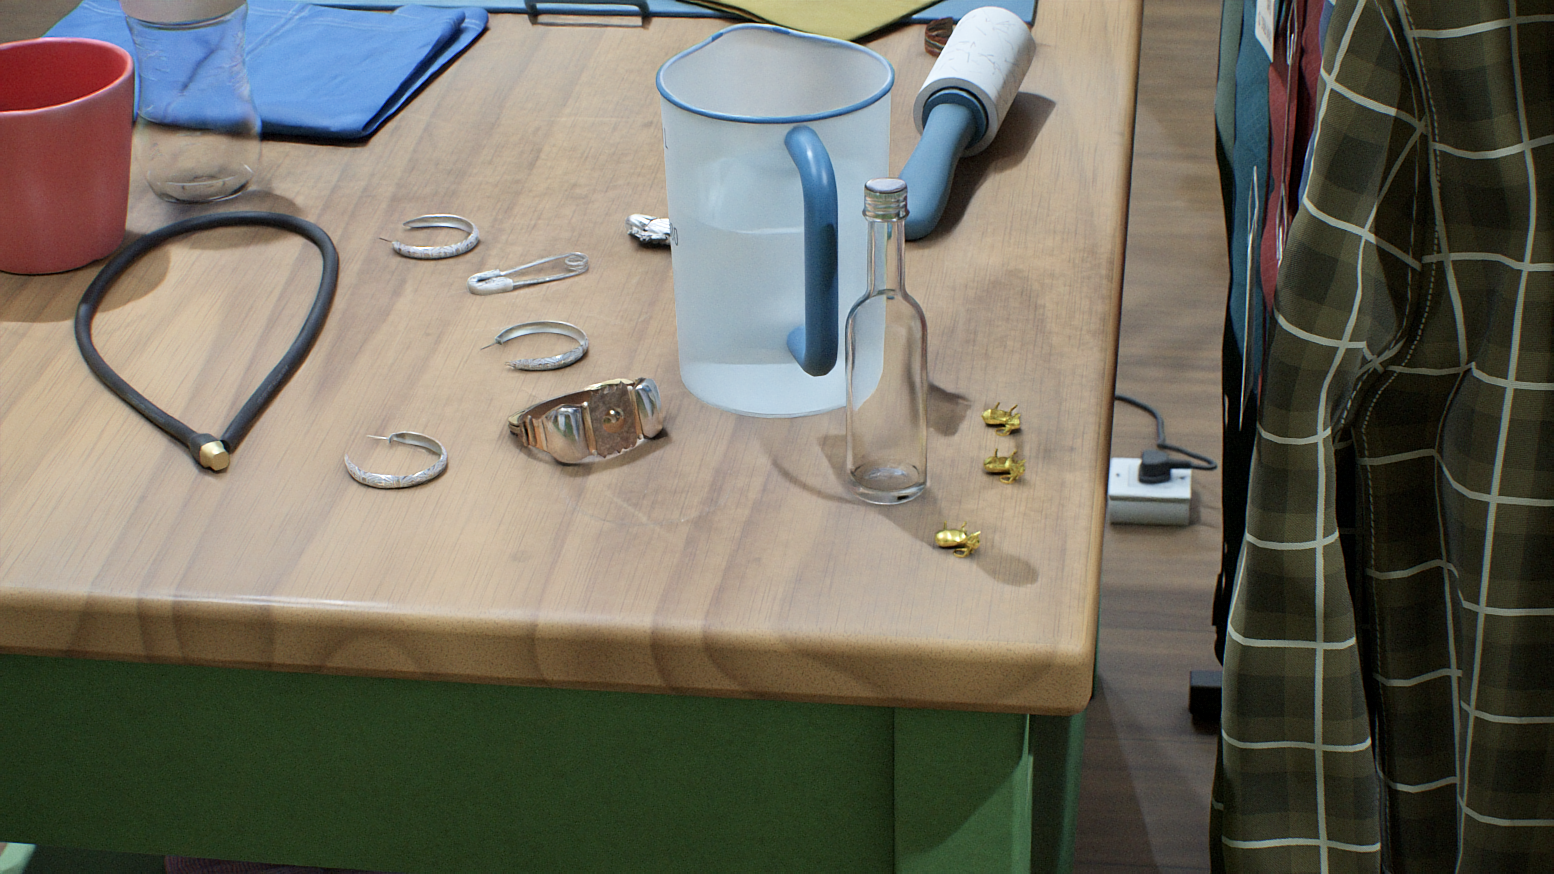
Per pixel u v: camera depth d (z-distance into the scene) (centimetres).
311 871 171.1
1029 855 150.0
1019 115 176.1
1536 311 127.7
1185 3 441.8
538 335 152.3
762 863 137.5
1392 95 125.9
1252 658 139.2
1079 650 126.3
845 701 128.6
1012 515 135.6
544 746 136.2
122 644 132.1
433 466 139.4
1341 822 142.0
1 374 149.9
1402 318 132.0
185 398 147.2
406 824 139.2
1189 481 310.1
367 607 130.1
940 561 132.2
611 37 188.5
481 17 189.8
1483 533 132.6
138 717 138.6
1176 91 411.9
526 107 178.7
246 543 134.8
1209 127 400.7
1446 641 139.5
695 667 128.7
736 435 142.7
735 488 138.3
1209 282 359.3
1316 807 142.3
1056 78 181.0
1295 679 139.0
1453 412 132.8
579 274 158.4
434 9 191.5
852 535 134.3
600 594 130.4
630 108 178.2
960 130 166.7
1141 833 263.1
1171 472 311.7
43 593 131.9
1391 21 124.6
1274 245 166.6
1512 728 136.7
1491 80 124.5
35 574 132.8
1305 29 148.6
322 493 138.6
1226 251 366.8
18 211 157.4
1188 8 440.0
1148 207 378.5
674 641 128.3
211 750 138.8
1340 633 137.3
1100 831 263.6
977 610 128.6
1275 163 165.9
